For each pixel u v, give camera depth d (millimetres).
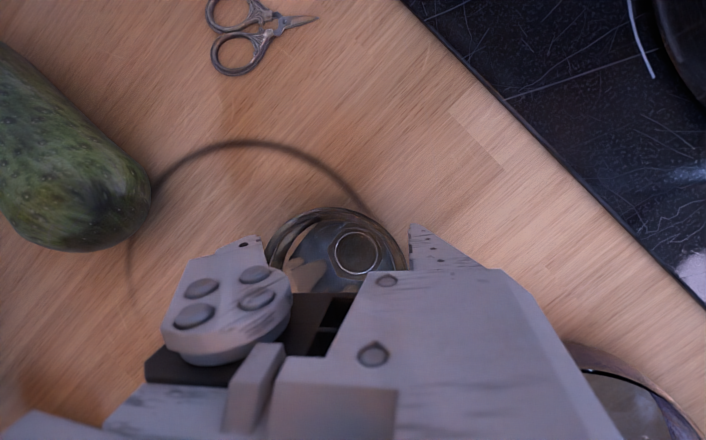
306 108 155
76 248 140
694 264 135
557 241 146
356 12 147
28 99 136
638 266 142
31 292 192
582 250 144
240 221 167
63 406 198
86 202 130
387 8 145
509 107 139
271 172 162
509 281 57
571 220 144
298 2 150
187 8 159
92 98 172
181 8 159
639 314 144
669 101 130
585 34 131
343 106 153
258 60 155
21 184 122
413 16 144
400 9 144
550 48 134
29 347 197
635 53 129
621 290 144
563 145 137
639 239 137
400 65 147
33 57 174
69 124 140
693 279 135
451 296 53
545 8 132
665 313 142
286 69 155
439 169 150
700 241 134
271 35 151
